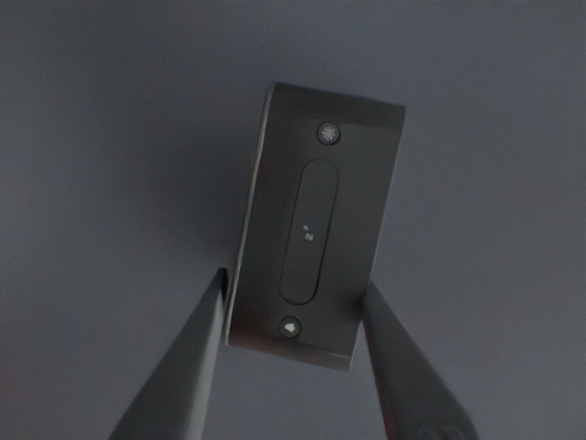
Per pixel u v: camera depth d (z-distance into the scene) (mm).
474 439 123
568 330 260
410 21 250
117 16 266
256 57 261
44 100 277
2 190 286
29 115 279
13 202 286
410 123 256
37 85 276
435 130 255
